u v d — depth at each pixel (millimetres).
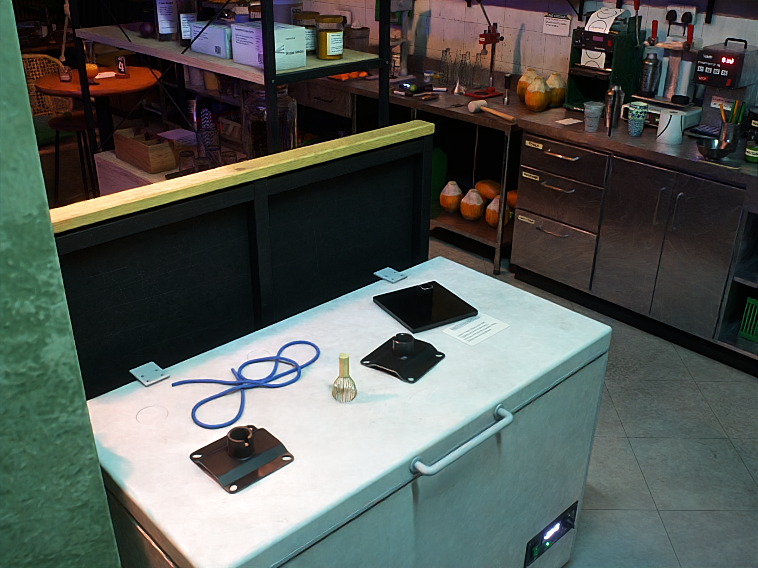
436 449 1524
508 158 3879
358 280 2269
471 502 1714
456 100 4226
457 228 4280
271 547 1266
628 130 3434
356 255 2227
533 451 1849
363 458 1456
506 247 4520
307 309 2161
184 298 1852
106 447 1475
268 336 1865
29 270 813
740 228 3080
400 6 4523
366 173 2142
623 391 3180
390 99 4326
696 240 3221
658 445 2857
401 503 1509
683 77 3533
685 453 2814
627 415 3028
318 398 1633
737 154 3191
